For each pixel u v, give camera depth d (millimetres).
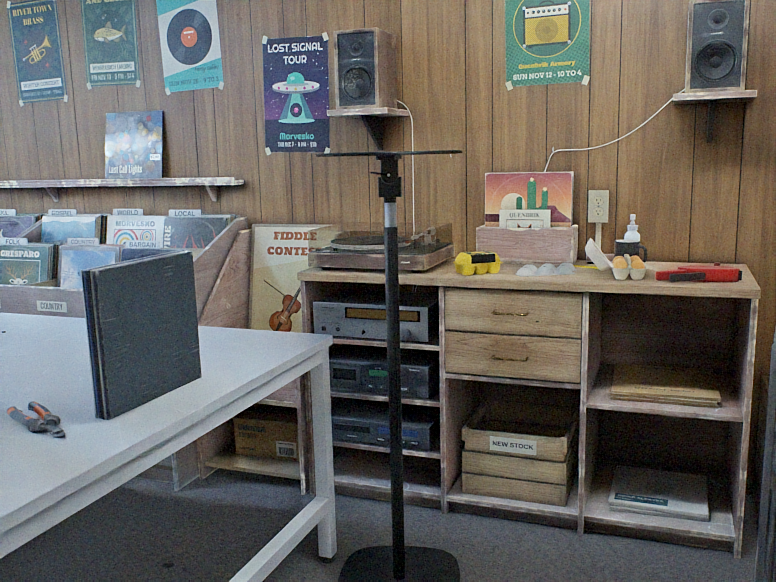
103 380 1532
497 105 2795
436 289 3012
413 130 2926
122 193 3472
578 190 2747
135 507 2745
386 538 2480
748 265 2590
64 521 2649
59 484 1246
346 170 3056
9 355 2094
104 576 2291
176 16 3204
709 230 2614
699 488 2562
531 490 2552
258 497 2803
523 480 2562
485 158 2847
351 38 2710
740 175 2550
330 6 2954
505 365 2456
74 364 1985
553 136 2744
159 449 1506
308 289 2697
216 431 3048
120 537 2528
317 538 2491
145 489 2893
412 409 2811
